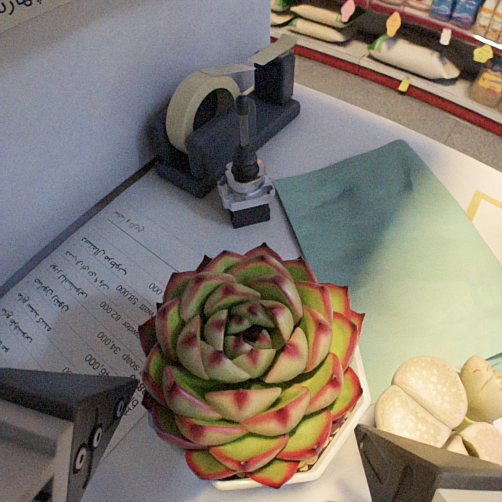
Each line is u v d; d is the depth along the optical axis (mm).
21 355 236
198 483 194
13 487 53
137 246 286
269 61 325
